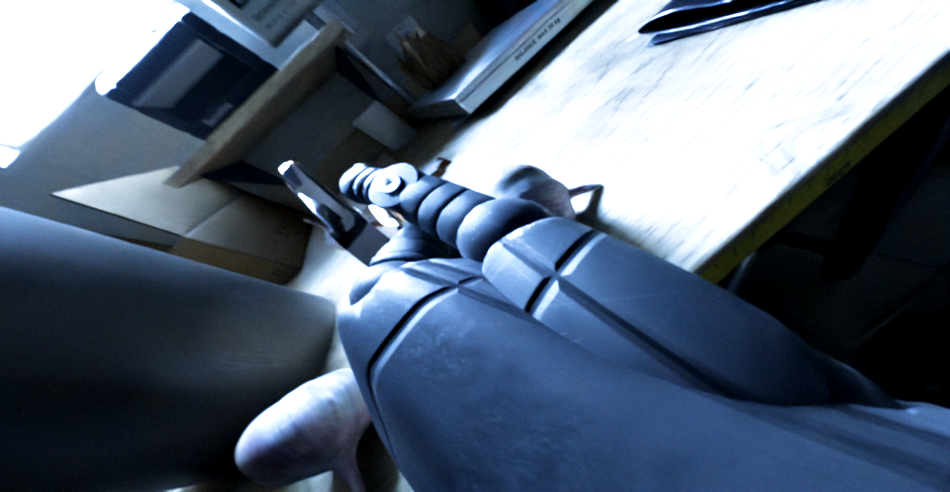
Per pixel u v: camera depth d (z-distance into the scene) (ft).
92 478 0.407
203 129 1.181
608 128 0.579
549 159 0.641
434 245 0.188
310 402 0.364
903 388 1.622
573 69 0.907
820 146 0.312
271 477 0.322
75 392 0.381
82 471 0.396
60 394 0.371
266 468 0.320
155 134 1.684
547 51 1.228
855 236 1.548
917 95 0.311
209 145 1.195
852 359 1.797
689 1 0.584
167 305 0.493
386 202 0.184
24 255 0.407
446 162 1.039
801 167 0.310
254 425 0.349
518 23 1.319
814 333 1.967
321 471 0.371
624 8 0.985
